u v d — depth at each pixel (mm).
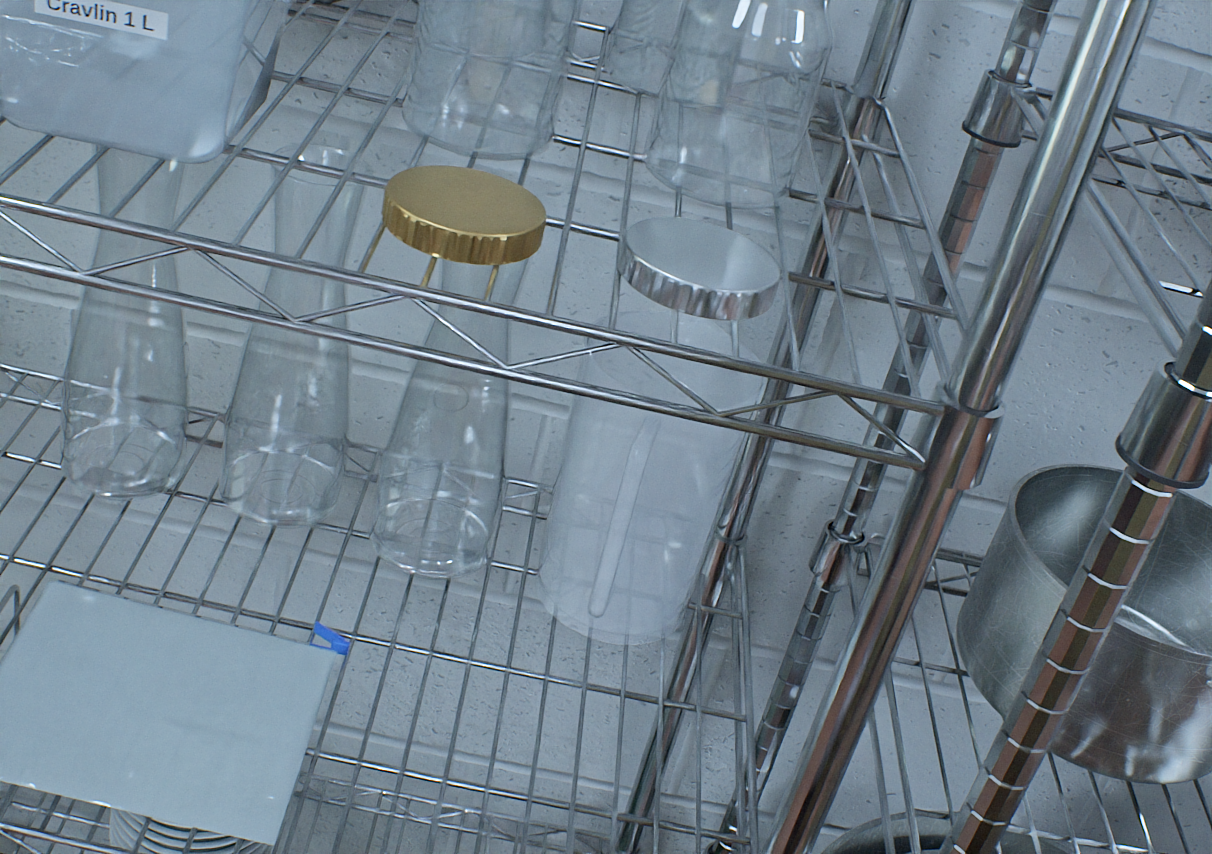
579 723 951
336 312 604
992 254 1097
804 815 734
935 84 1035
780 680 1216
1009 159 1059
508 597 1284
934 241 778
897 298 708
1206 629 1077
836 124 1000
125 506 1036
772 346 1095
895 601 664
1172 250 755
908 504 645
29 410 1216
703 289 624
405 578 1280
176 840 1159
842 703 698
